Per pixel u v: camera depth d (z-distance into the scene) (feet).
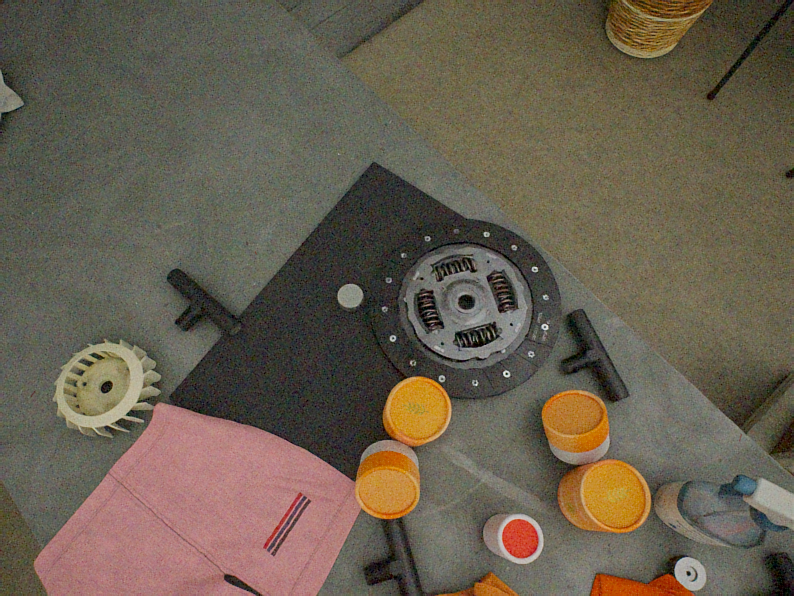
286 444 2.526
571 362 2.586
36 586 4.903
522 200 6.155
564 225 6.039
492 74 6.764
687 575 2.317
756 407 5.333
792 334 5.575
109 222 2.968
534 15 7.074
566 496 2.315
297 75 3.289
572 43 6.907
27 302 2.817
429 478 2.491
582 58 6.824
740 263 5.850
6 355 2.723
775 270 5.816
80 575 2.372
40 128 3.186
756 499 1.722
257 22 3.435
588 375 2.640
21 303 2.816
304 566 2.369
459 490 2.471
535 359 2.606
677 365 5.485
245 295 2.811
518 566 2.362
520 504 2.447
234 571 2.349
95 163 3.098
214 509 2.448
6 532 5.060
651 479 2.474
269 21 3.437
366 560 2.380
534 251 2.800
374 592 2.337
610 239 5.972
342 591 2.341
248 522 2.433
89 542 2.417
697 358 5.506
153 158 3.104
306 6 5.927
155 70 3.318
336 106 3.207
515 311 2.671
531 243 2.885
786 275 5.794
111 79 3.300
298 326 2.735
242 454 2.498
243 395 2.621
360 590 2.341
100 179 3.062
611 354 2.674
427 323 2.649
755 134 6.399
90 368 2.606
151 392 2.579
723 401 5.357
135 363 2.541
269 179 3.045
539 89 6.674
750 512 1.893
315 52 3.347
